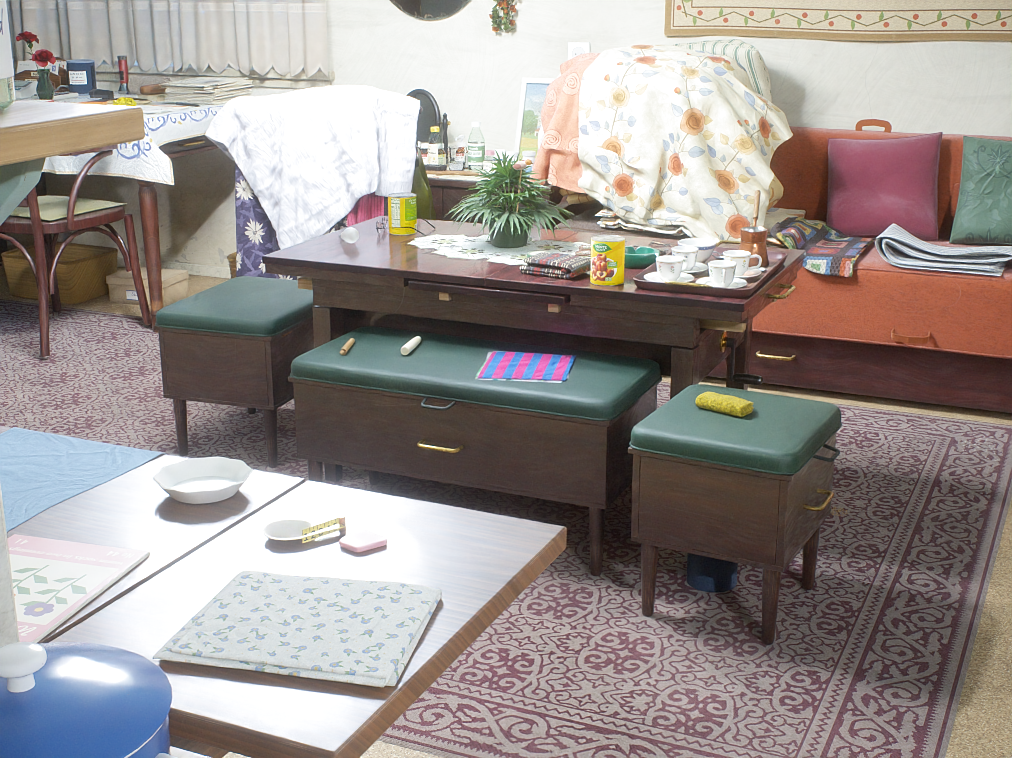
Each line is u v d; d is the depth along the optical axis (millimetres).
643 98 4106
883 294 3982
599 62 4225
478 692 2514
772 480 2561
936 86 4416
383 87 5258
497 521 1349
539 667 2601
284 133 4268
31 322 5097
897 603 2849
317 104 4251
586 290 3027
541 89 4972
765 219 4368
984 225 4174
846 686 2527
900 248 3938
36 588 1199
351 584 1192
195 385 3613
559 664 2611
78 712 773
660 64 4148
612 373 3006
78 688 795
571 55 4893
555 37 4911
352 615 1135
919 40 4389
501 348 3199
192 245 5852
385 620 1126
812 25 4519
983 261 3856
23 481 1455
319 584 1192
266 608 1150
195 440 3838
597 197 4267
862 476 3545
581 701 2481
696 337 3016
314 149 4254
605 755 2313
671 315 2999
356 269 3264
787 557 2617
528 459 2950
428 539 1308
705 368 3129
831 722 2409
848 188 4353
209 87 5078
